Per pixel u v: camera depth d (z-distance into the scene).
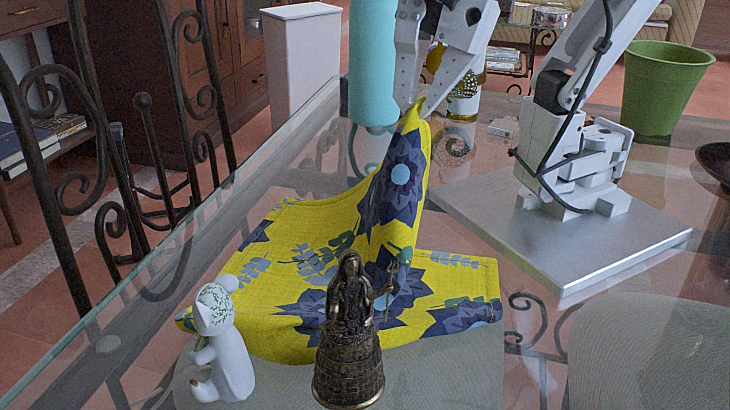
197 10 0.768
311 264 0.465
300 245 0.491
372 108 0.716
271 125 2.639
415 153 0.417
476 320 0.398
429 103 0.413
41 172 0.508
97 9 1.953
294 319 0.369
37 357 1.325
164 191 0.717
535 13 2.754
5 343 1.360
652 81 0.695
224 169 2.227
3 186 1.625
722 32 3.837
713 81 3.515
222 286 0.323
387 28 0.665
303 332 0.393
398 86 0.418
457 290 0.442
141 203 1.977
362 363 0.327
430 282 0.450
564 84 0.449
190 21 2.095
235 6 2.398
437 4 0.385
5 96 0.469
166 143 2.172
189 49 2.120
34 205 1.944
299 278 0.448
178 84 0.723
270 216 0.533
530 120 0.481
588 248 0.478
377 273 0.424
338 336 0.319
